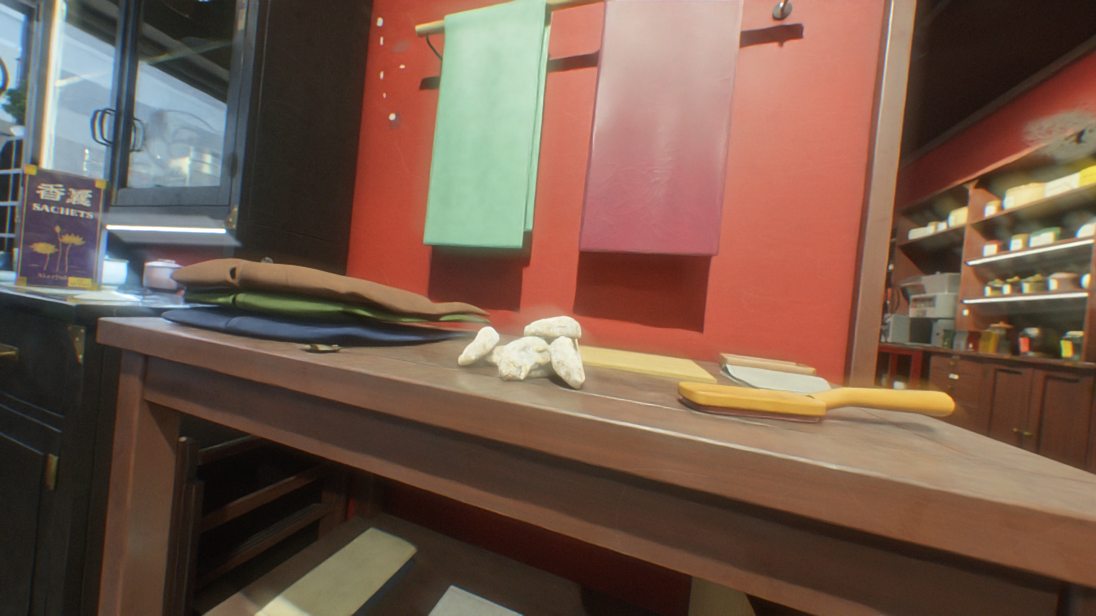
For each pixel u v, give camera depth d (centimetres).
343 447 35.3
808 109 66.9
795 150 67.4
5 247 155.5
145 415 47.5
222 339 40.0
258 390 39.6
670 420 25.6
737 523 23.6
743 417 28.8
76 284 78.5
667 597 72.9
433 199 82.6
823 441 24.3
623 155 67.6
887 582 20.9
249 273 42.3
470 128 79.4
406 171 98.0
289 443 37.8
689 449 22.5
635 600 75.0
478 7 91.6
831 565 21.9
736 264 70.2
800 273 66.6
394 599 67.3
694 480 22.4
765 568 23.0
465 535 88.9
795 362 66.5
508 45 76.5
